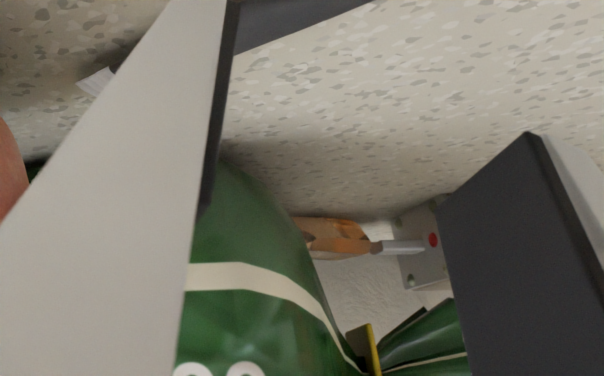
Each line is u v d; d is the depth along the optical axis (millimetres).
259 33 102
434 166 192
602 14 111
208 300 145
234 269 148
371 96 142
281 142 170
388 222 263
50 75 130
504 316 59
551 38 119
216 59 56
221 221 153
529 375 54
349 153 179
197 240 152
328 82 135
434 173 199
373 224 266
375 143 172
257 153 178
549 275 56
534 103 148
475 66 129
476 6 108
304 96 142
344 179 203
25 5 105
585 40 120
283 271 152
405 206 238
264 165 188
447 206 75
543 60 127
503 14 110
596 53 125
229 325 143
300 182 206
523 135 67
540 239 59
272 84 136
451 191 219
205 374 139
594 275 52
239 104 145
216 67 55
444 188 215
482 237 67
